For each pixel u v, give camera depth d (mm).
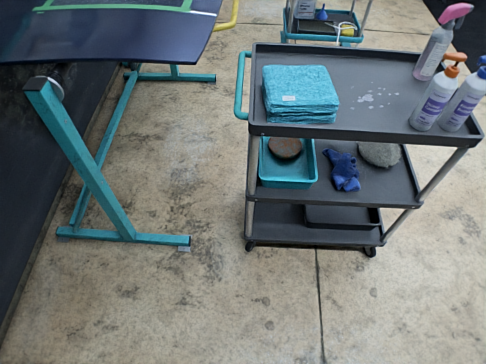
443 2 3050
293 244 1514
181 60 833
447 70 702
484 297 1345
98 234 1494
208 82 2226
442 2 3055
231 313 1328
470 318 1294
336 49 1019
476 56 2475
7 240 1270
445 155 1840
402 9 2939
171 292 1380
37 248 1472
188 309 1337
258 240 1380
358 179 1159
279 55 1040
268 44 1023
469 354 1210
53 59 807
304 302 1352
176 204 1645
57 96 818
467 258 1457
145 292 1379
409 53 1005
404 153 1216
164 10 919
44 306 1334
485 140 1916
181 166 1791
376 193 1122
